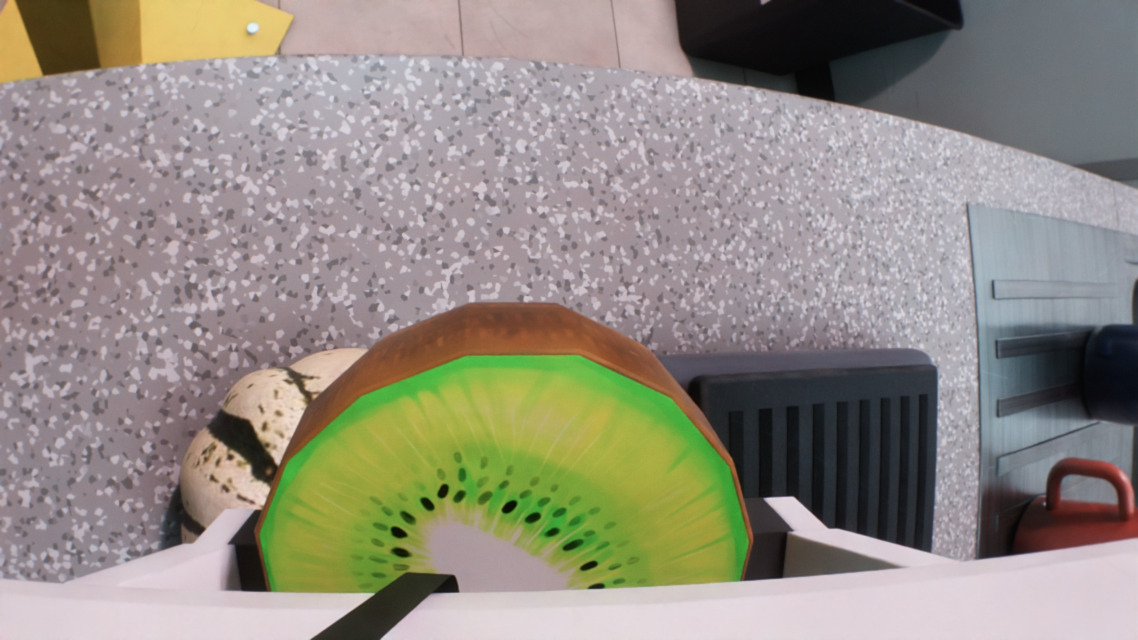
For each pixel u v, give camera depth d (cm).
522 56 121.9
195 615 5.9
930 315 37.9
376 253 25.3
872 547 9.1
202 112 22.3
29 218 20.2
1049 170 44.0
